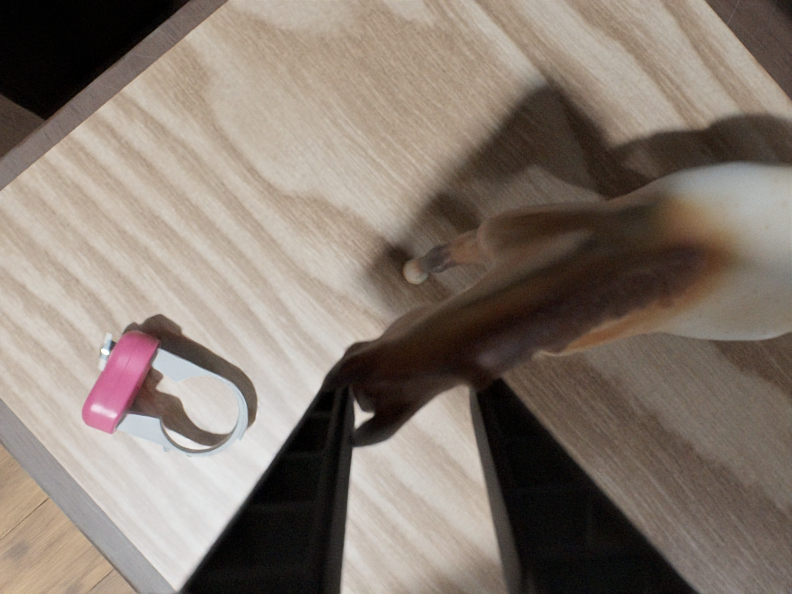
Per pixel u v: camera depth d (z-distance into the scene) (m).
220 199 0.276
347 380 0.129
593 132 0.286
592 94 0.286
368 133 0.280
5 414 0.269
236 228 0.276
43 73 0.610
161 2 0.802
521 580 0.092
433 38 0.283
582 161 0.285
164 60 0.276
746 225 0.163
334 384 0.128
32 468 0.269
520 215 0.178
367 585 0.275
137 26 1.018
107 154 0.273
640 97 0.287
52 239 0.271
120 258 0.273
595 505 0.105
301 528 0.108
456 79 0.283
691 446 0.285
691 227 0.161
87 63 1.012
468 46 0.283
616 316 0.144
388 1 0.282
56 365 0.270
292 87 0.279
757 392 0.287
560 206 0.174
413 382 0.128
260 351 0.275
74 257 0.272
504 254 0.170
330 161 0.279
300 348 0.276
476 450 0.279
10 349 0.269
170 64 0.276
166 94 0.275
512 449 0.121
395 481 0.277
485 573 0.278
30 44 0.691
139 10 1.019
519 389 0.281
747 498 0.285
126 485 0.270
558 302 0.133
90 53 1.013
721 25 0.290
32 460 0.269
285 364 0.275
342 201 0.279
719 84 0.290
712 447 0.285
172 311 0.273
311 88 0.279
